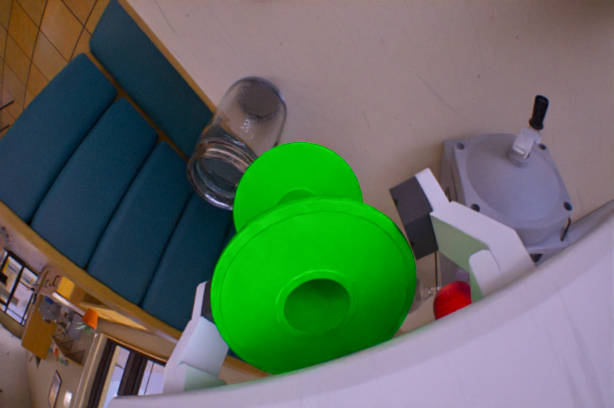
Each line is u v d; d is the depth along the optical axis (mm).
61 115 531
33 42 990
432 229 76
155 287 729
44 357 3462
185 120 741
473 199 218
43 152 491
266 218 74
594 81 175
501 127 266
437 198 73
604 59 152
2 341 5210
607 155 226
